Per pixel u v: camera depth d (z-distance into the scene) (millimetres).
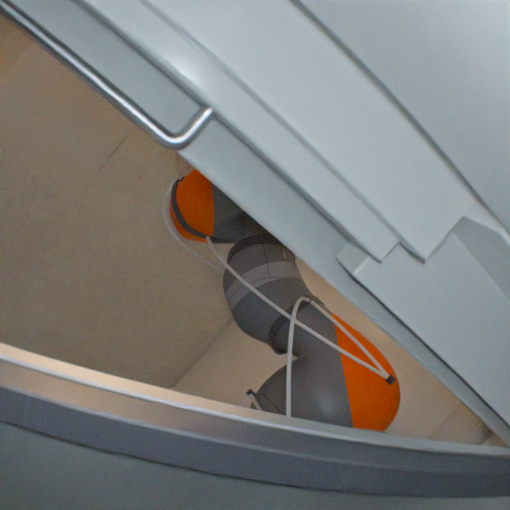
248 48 272
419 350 480
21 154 2061
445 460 366
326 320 799
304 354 789
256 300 833
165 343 2431
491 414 526
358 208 344
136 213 2227
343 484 333
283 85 281
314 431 350
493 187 231
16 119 2012
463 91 171
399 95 231
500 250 316
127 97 332
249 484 355
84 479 334
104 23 352
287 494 364
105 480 336
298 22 271
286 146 324
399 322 467
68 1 342
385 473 336
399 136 300
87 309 2321
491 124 175
